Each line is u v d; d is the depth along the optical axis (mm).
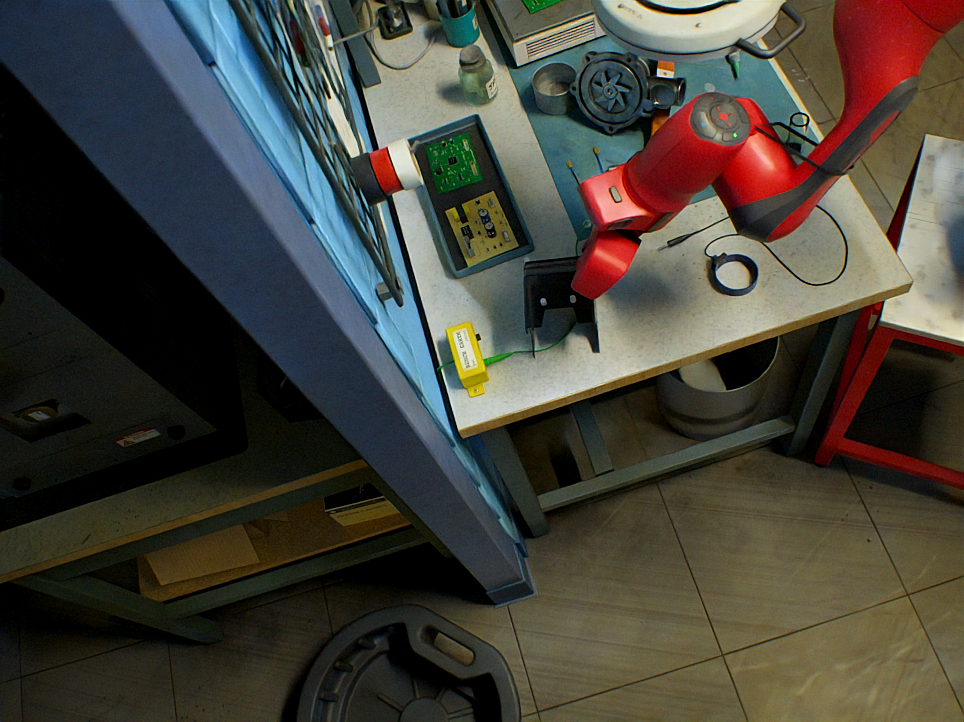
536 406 1252
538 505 1755
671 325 1263
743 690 1736
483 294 1349
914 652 1700
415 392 1109
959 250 1323
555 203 1398
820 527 1845
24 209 945
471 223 1404
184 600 1757
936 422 1892
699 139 923
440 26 1619
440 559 1981
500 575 1702
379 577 1991
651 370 1246
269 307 731
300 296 729
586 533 1942
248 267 677
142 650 2024
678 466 1785
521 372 1278
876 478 1866
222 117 596
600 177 1032
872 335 1347
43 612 2118
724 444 1773
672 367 1256
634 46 912
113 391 1141
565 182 1409
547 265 1232
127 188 571
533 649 1854
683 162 948
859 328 1881
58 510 1305
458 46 1588
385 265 954
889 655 1708
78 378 1094
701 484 1938
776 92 1407
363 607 1967
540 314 1201
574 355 1273
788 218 983
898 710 1661
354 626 1790
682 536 1896
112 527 1277
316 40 973
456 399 1280
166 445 1308
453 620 1915
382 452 1048
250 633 1992
